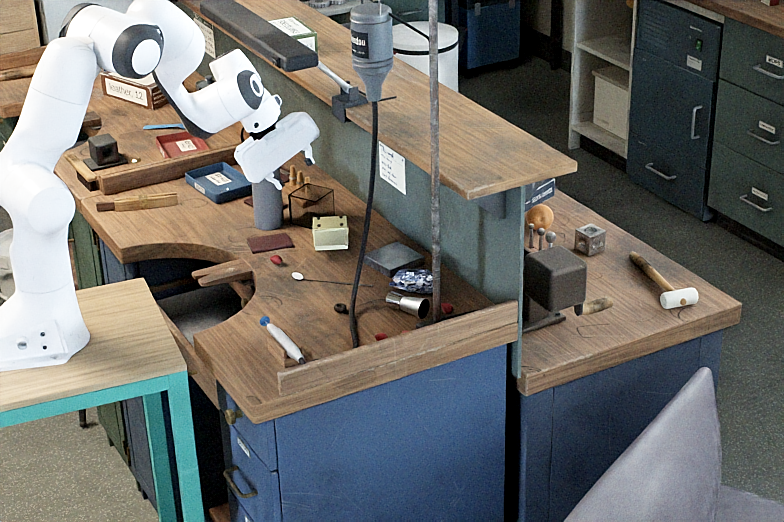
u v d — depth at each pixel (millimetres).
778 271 4912
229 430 2846
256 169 3014
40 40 5601
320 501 2762
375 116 2625
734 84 4871
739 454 3949
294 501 2728
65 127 2515
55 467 3990
